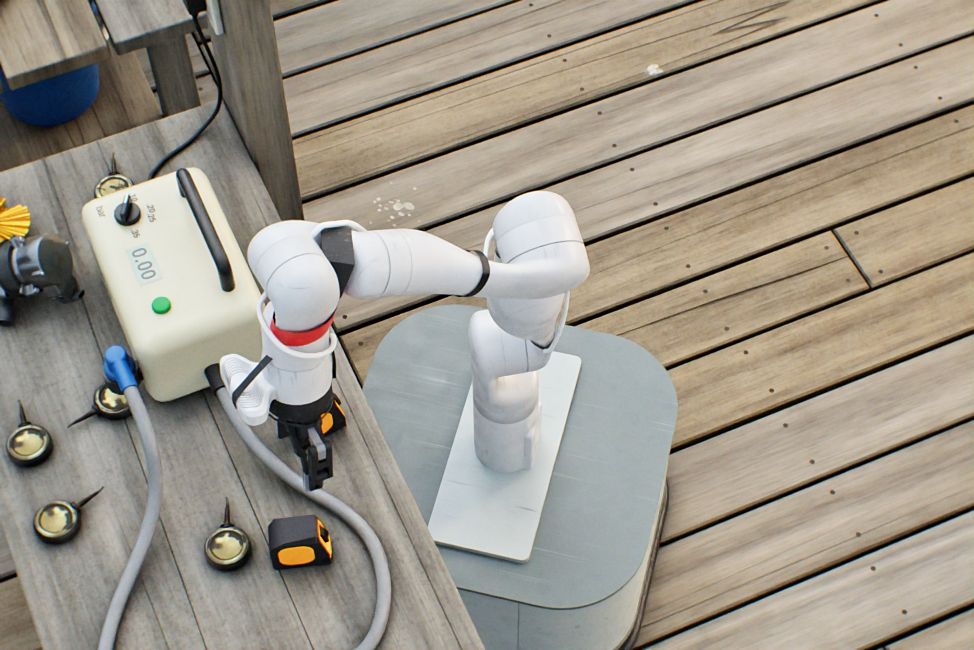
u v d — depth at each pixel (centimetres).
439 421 269.0
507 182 330.5
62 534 221.9
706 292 316.8
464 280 191.2
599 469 264.3
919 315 313.8
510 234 197.9
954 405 304.0
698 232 323.8
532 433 255.7
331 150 334.9
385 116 339.1
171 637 216.3
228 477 227.9
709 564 288.8
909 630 283.1
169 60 296.5
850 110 338.7
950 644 280.9
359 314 315.2
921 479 296.6
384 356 275.2
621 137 335.8
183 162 255.1
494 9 355.0
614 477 263.6
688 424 302.6
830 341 311.1
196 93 305.4
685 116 338.4
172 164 254.9
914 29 349.4
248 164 254.8
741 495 295.3
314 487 203.0
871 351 309.9
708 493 295.6
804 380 306.9
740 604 286.0
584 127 337.2
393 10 353.5
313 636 216.2
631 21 351.7
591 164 332.5
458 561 256.6
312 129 338.0
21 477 228.2
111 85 318.4
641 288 317.4
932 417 302.8
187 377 228.7
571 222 198.9
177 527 224.2
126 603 218.7
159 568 221.2
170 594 219.3
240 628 216.8
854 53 346.3
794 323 313.2
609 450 266.0
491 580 255.0
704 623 283.6
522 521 258.8
